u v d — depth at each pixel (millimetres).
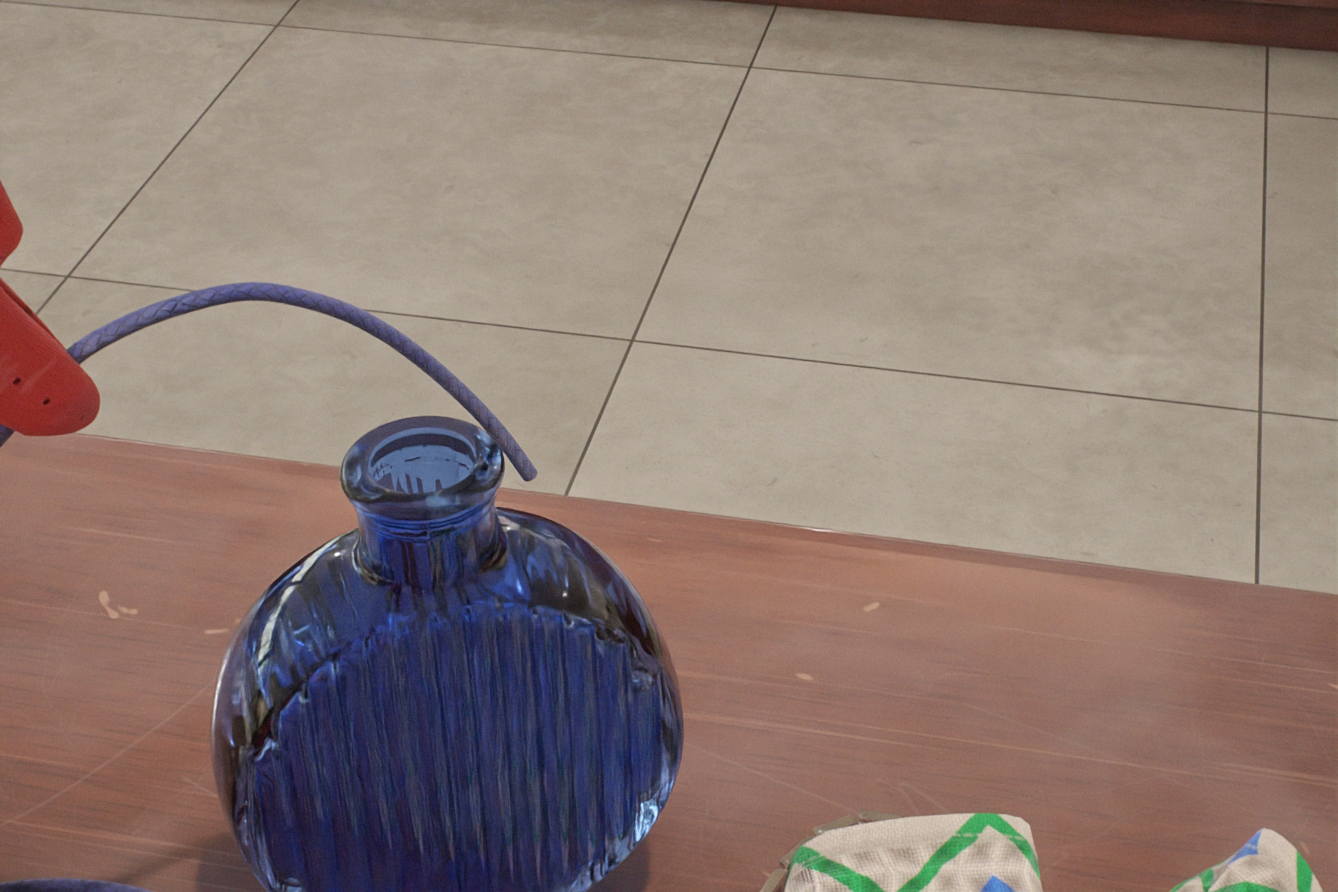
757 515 1934
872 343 2148
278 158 2469
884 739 563
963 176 2409
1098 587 610
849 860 479
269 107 2568
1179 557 1877
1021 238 2302
